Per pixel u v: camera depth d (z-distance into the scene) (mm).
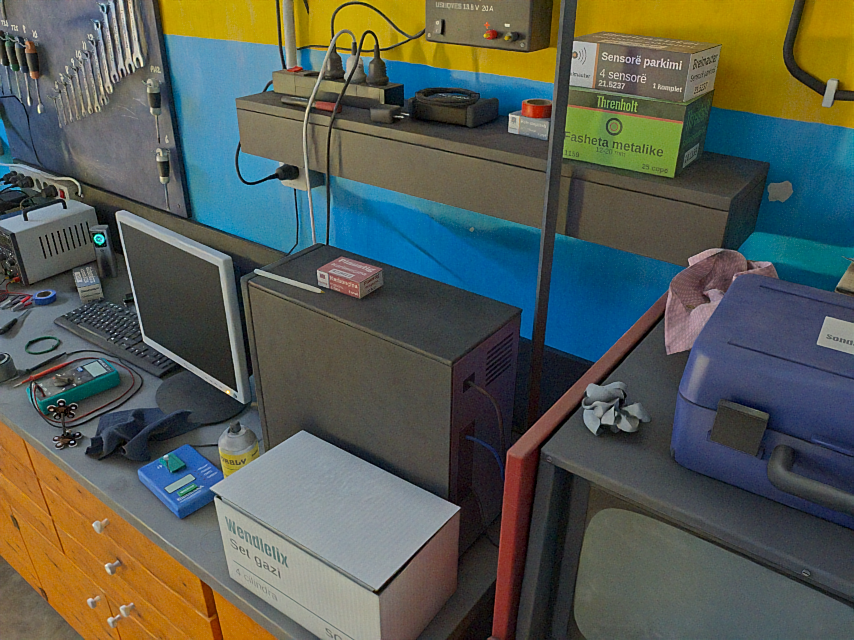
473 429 1032
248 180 1710
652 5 998
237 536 1043
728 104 989
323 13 1366
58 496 1498
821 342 605
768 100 955
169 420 1429
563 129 923
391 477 1070
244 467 1072
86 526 1455
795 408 566
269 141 1322
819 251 992
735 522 595
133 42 1744
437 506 1015
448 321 1012
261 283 1117
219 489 1022
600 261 1214
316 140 1246
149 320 1536
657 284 1166
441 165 1101
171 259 1363
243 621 1130
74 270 1985
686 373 619
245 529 1018
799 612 599
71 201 2148
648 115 902
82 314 1834
